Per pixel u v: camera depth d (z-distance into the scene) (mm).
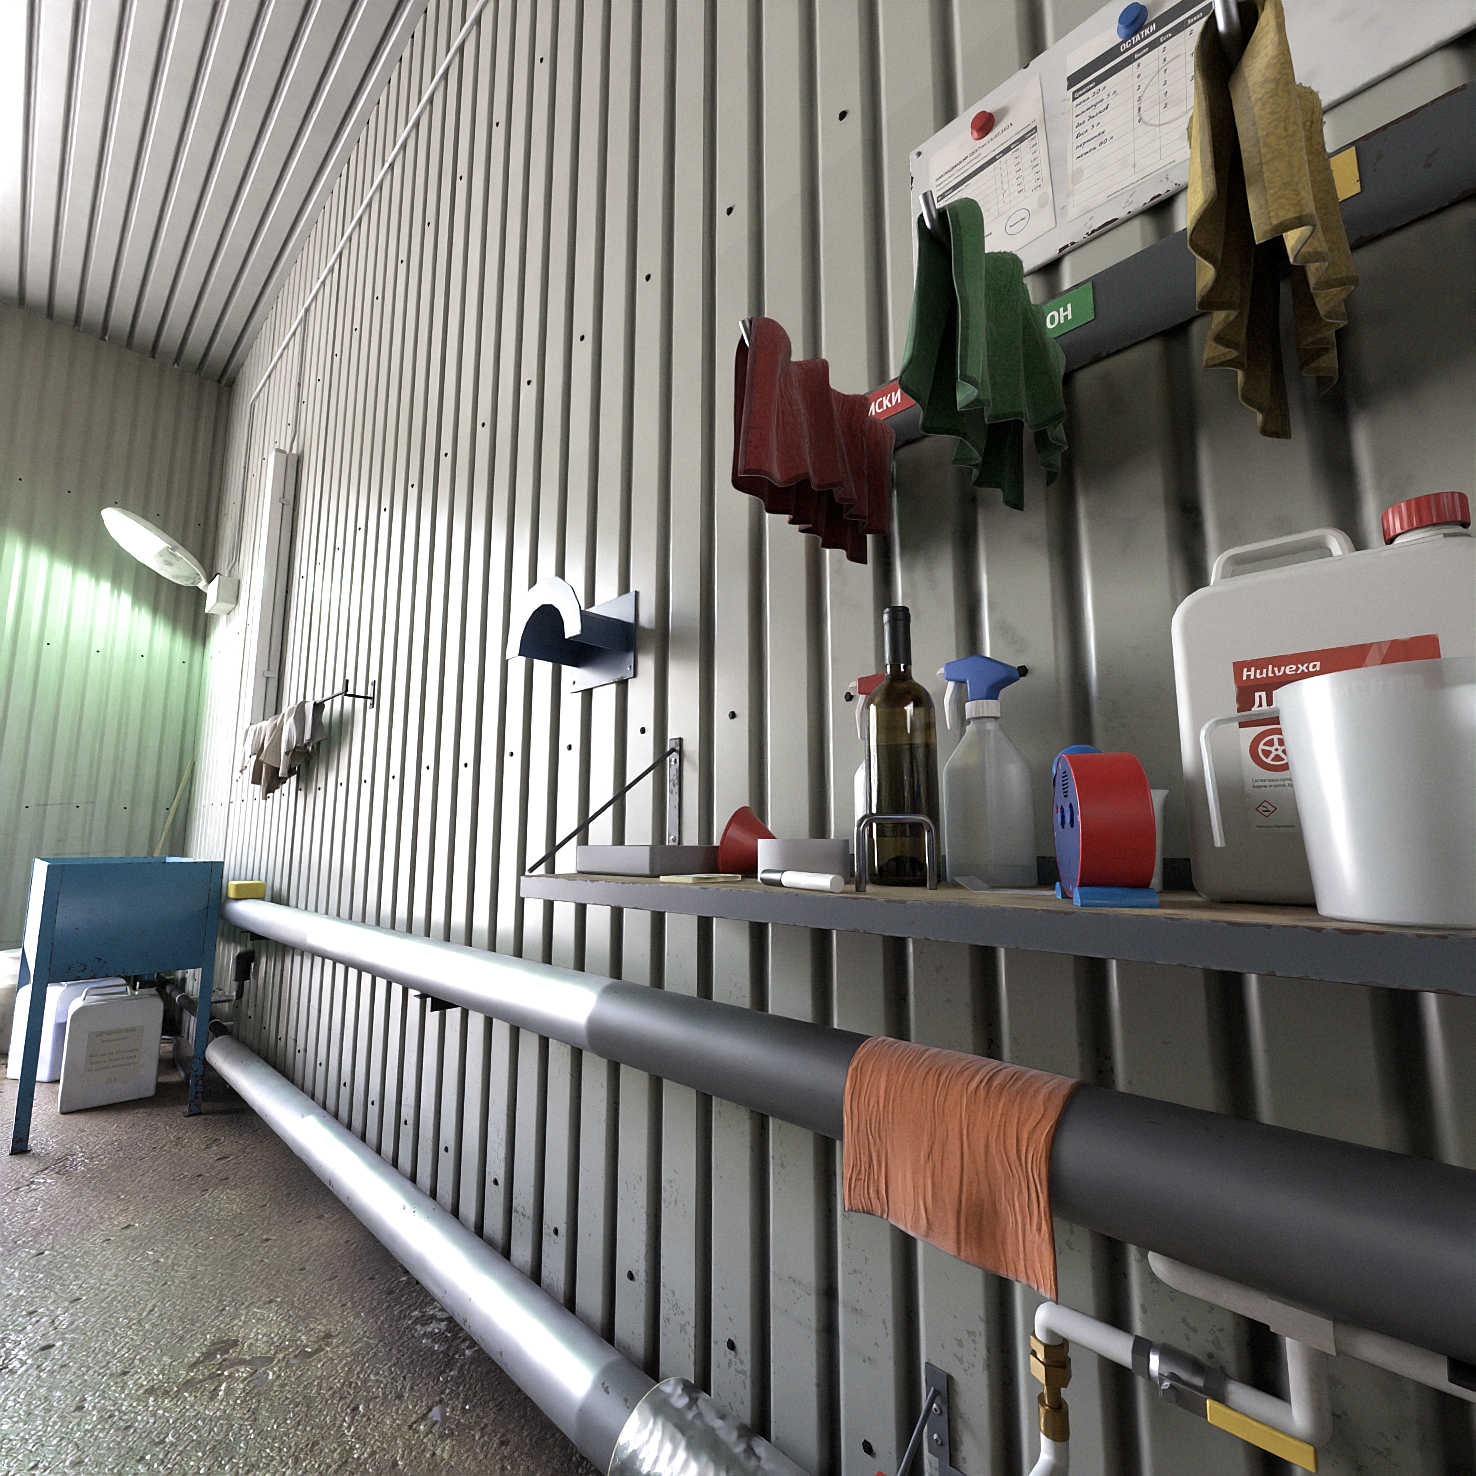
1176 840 682
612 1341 1195
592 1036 1026
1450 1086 541
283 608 3132
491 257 1944
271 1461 1188
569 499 1532
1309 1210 471
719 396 1217
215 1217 1961
